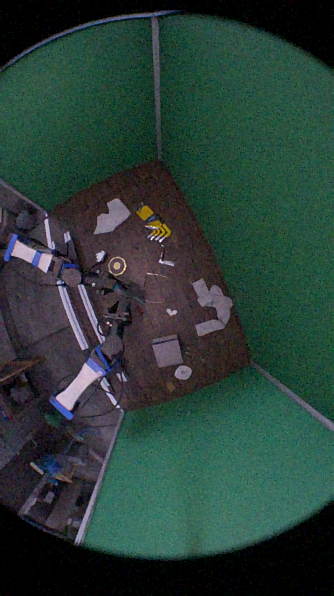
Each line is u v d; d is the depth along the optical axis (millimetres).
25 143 301
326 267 208
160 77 247
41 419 1309
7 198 1087
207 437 433
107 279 825
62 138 409
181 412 659
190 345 814
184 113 350
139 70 198
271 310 482
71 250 784
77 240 833
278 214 293
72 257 782
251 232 437
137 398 800
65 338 1583
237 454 290
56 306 1596
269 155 214
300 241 261
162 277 826
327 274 210
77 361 1573
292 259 309
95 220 837
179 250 832
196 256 831
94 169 727
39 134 310
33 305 1594
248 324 722
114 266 820
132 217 838
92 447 1508
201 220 786
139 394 801
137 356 810
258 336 646
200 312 820
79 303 819
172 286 825
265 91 89
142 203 822
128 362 809
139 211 808
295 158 161
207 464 295
